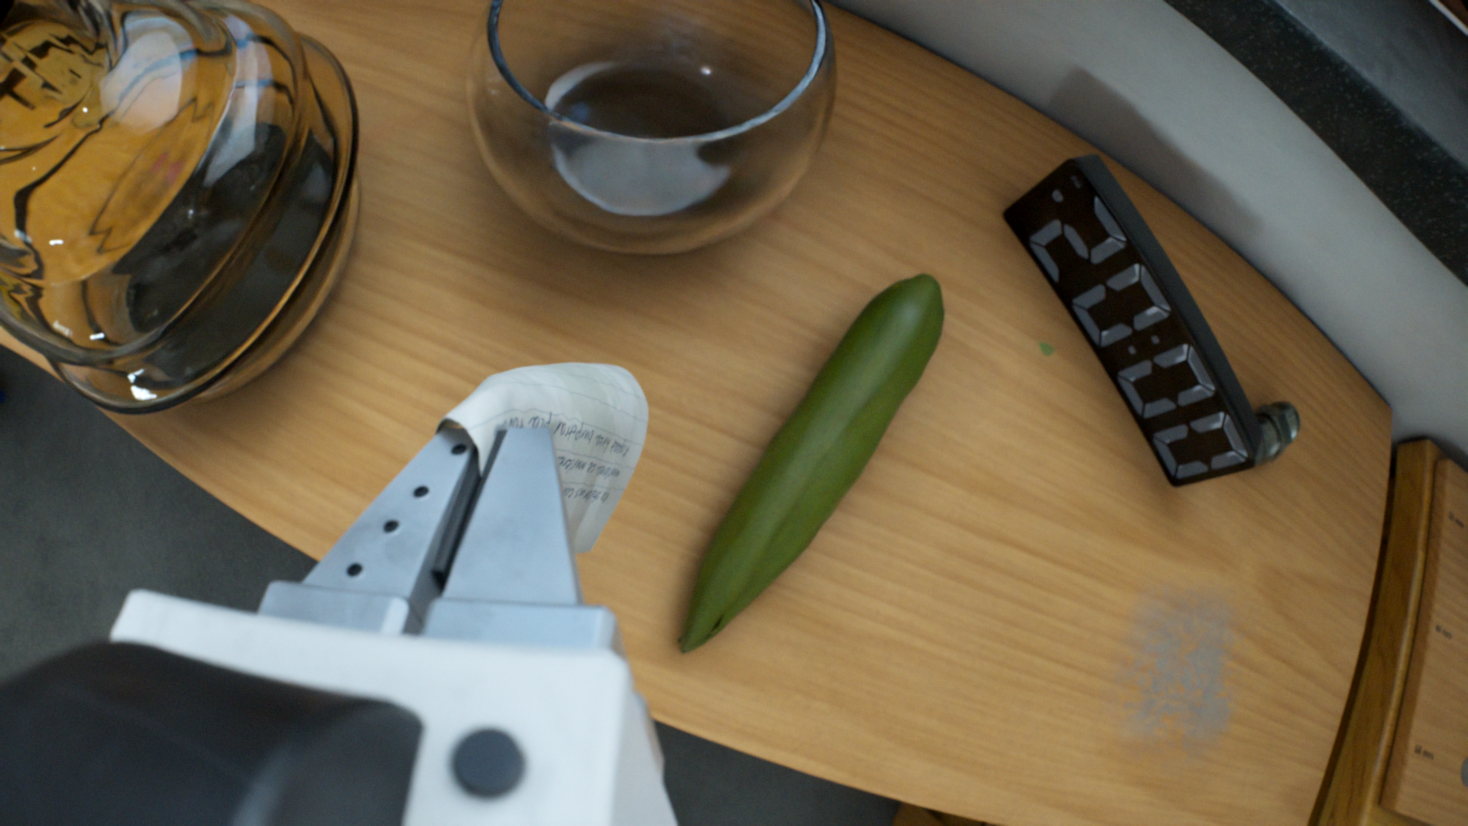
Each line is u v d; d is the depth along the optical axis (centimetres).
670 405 29.4
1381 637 37.2
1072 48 30.1
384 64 29.5
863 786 28.3
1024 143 34.7
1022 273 33.3
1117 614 31.5
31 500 85.8
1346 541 35.7
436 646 5.8
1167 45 26.3
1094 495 32.2
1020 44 31.7
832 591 29.3
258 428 26.2
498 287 28.9
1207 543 33.1
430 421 27.7
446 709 5.4
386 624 8.1
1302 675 33.5
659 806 7.5
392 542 9.4
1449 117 19.7
